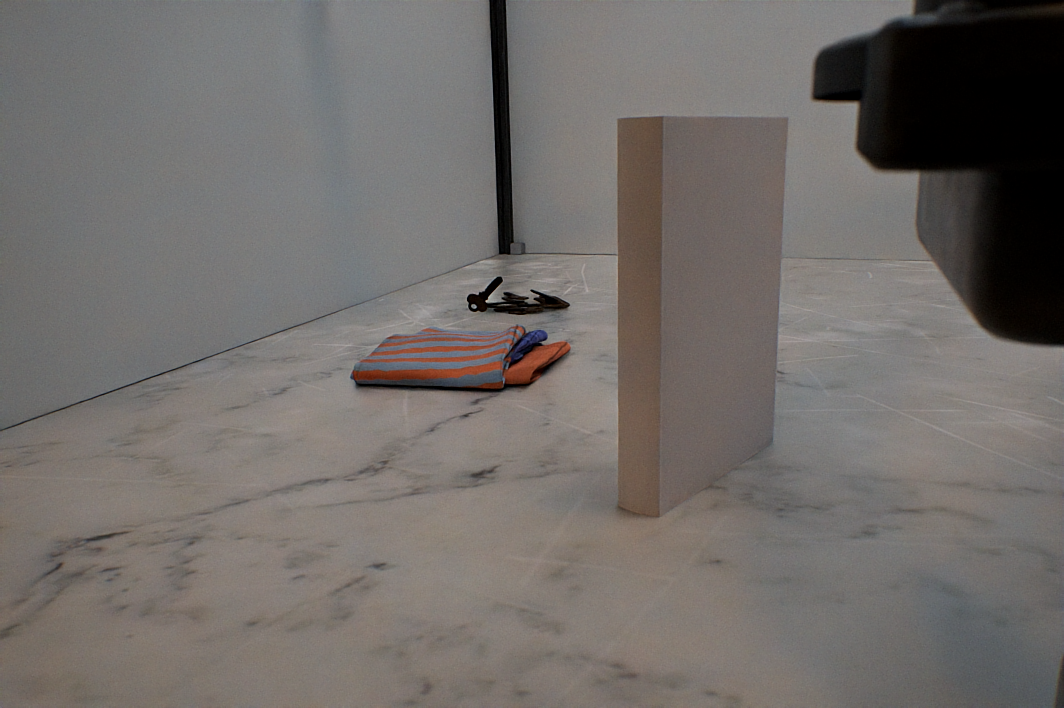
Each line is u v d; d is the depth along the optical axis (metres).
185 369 0.709
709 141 0.393
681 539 0.383
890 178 1.170
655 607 0.328
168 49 0.684
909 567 0.353
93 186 0.623
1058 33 0.095
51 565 0.377
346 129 0.936
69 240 0.606
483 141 1.294
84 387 0.626
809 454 0.480
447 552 0.378
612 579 0.350
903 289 0.970
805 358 0.685
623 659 0.296
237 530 0.406
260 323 0.814
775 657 0.295
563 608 0.330
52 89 0.586
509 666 0.294
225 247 0.761
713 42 1.207
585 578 0.352
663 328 0.384
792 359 0.684
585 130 1.301
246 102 0.777
